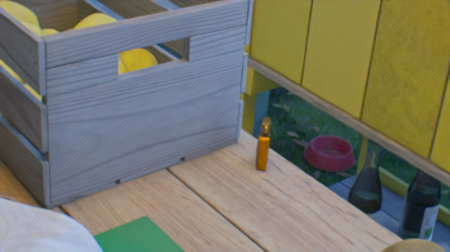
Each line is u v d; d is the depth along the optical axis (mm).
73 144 861
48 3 1289
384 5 1148
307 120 2873
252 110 1501
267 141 980
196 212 903
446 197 2471
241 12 961
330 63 1267
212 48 951
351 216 930
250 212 915
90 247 746
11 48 836
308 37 1295
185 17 900
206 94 977
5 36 842
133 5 1185
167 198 922
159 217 886
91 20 1092
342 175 2524
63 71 812
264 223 898
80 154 874
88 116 860
